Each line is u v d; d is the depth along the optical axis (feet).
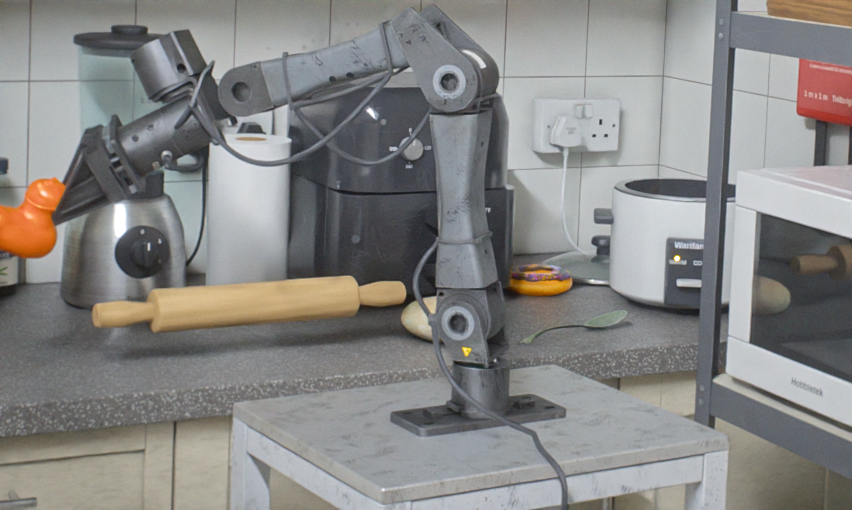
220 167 8.649
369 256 8.553
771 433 7.472
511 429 6.891
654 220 8.826
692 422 7.090
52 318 8.276
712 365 7.947
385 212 8.569
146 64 7.162
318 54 6.968
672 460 6.808
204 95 7.136
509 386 7.487
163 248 8.455
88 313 8.401
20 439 7.032
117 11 9.010
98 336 7.992
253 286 7.700
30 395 7.049
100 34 8.514
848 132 9.107
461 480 6.306
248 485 7.026
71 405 7.027
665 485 6.799
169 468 7.324
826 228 7.194
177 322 7.500
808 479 8.869
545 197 10.245
